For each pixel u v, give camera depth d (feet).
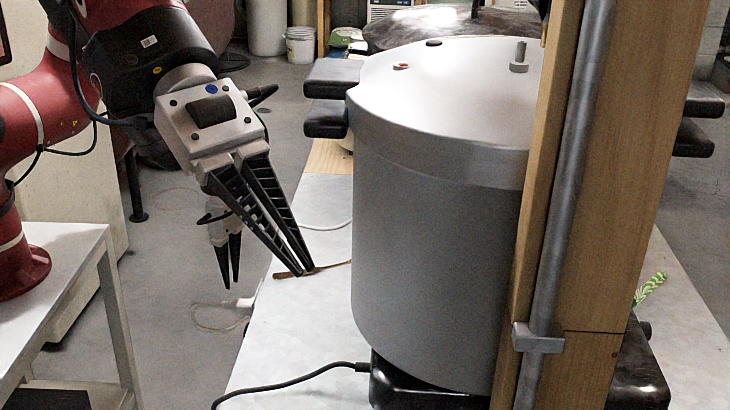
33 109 3.703
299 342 2.844
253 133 1.812
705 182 11.006
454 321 2.062
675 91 1.388
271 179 1.780
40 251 4.449
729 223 9.766
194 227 9.272
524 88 1.878
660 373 2.397
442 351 2.132
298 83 15.106
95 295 7.808
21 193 6.003
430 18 3.140
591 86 1.338
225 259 4.010
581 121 1.374
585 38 1.303
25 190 6.046
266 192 1.767
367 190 2.132
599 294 1.641
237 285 8.068
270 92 2.004
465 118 1.798
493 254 1.916
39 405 4.834
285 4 16.692
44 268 4.271
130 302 7.708
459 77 1.949
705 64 15.943
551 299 1.589
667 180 11.035
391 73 2.058
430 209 1.930
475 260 1.940
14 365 3.551
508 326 1.751
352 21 17.738
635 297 3.107
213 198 3.776
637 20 1.326
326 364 2.726
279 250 1.670
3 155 3.636
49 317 3.949
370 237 2.182
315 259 3.424
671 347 2.870
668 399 2.302
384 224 2.088
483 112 1.805
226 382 6.594
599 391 1.789
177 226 9.284
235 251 4.074
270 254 8.705
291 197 10.145
